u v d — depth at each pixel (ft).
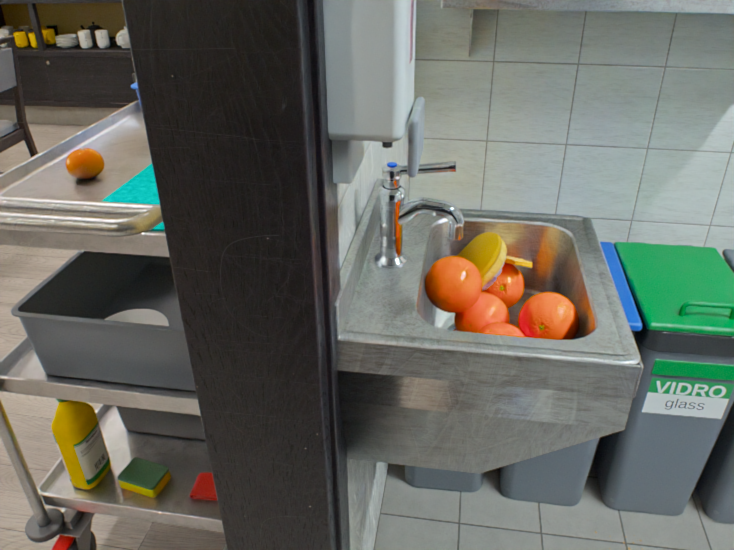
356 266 2.679
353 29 1.830
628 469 4.818
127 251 3.062
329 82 1.921
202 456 4.640
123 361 3.651
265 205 1.969
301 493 2.637
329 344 2.333
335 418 2.525
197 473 4.497
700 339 4.080
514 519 5.027
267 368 2.312
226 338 2.272
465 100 5.088
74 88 14.291
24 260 8.960
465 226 3.358
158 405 3.578
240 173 1.927
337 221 2.261
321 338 2.258
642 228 5.386
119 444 4.750
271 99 1.792
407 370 2.418
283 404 2.392
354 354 2.421
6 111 15.048
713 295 4.348
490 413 2.468
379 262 2.885
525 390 2.382
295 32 1.686
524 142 5.181
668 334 4.098
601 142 5.076
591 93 4.898
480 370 2.361
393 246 2.841
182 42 1.750
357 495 3.646
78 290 4.189
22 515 5.087
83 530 4.365
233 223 2.022
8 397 6.367
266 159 1.889
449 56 4.935
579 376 2.301
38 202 2.917
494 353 2.314
